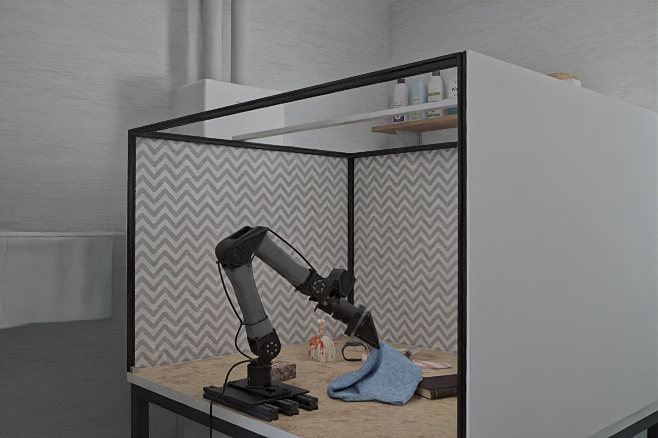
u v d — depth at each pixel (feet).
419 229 8.023
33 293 6.698
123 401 8.557
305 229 8.337
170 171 7.004
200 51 9.385
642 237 5.287
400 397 5.465
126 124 8.626
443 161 7.766
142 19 8.787
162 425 8.928
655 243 5.487
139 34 8.757
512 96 3.901
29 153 7.795
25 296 6.645
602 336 4.745
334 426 4.850
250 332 5.400
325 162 8.590
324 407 5.359
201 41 9.397
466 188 3.598
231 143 7.482
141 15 8.777
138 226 6.740
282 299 8.064
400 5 11.847
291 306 8.163
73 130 8.154
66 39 8.100
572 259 4.420
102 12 8.413
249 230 5.514
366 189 8.696
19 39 7.723
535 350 4.065
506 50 10.128
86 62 8.269
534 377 4.055
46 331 7.908
